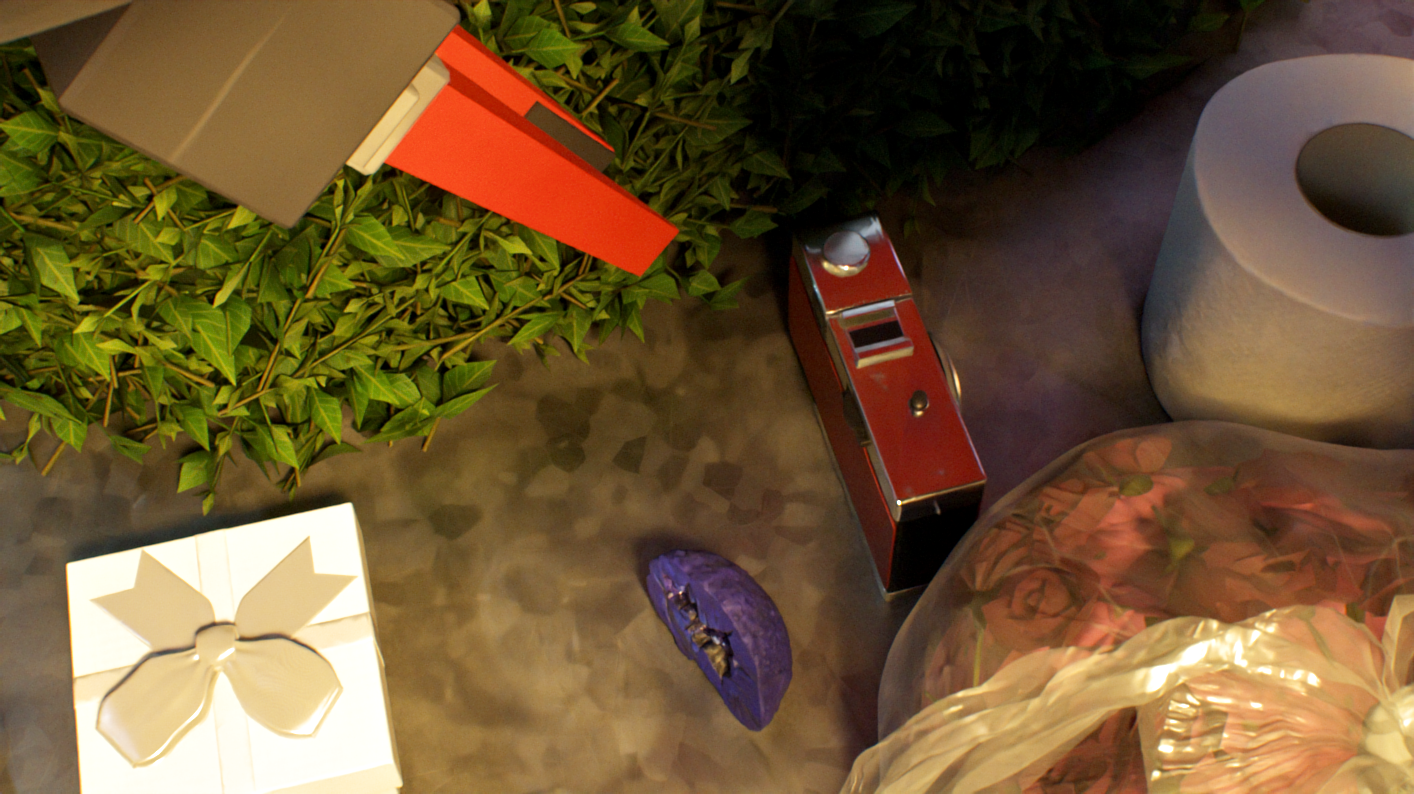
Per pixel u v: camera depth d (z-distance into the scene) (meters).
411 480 0.651
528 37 0.562
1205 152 0.601
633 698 0.606
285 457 0.627
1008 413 0.663
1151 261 0.698
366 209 0.592
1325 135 0.608
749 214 0.642
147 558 0.592
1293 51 0.753
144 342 0.611
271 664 0.562
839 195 0.694
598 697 0.607
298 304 0.576
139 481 0.653
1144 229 0.706
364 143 0.405
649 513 0.643
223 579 0.588
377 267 0.611
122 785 0.552
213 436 0.647
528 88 0.512
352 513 0.600
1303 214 0.587
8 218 0.566
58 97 0.368
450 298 0.612
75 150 0.544
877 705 0.604
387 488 0.650
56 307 0.576
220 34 0.373
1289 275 0.575
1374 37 0.756
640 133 0.585
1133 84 0.732
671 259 0.701
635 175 0.599
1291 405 0.609
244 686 0.560
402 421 0.636
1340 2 0.767
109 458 0.658
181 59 0.372
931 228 0.707
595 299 0.632
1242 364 0.608
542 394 0.670
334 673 0.562
